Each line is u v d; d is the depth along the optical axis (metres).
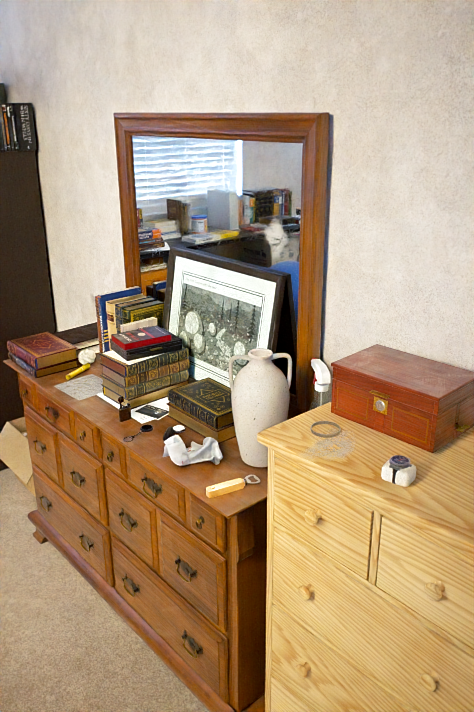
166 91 2.070
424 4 1.343
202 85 1.931
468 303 1.431
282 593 1.505
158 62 2.066
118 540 2.072
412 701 1.256
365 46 1.474
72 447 2.151
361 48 1.484
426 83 1.382
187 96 1.996
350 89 1.533
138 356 1.989
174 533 1.734
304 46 1.607
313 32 1.576
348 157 1.585
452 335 1.481
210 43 1.862
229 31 1.792
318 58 1.583
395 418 1.338
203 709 1.903
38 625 2.219
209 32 1.854
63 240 2.890
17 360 2.326
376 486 1.197
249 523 1.550
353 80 1.521
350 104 1.543
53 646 2.131
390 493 1.175
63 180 2.753
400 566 1.194
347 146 1.579
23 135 2.772
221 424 1.781
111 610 2.282
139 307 2.197
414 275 1.521
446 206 1.415
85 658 2.084
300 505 1.376
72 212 2.760
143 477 1.794
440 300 1.483
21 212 2.882
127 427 1.881
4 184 2.801
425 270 1.495
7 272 2.913
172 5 1.948
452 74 1.333
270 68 1.710
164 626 1.923
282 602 1.513
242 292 1.938
